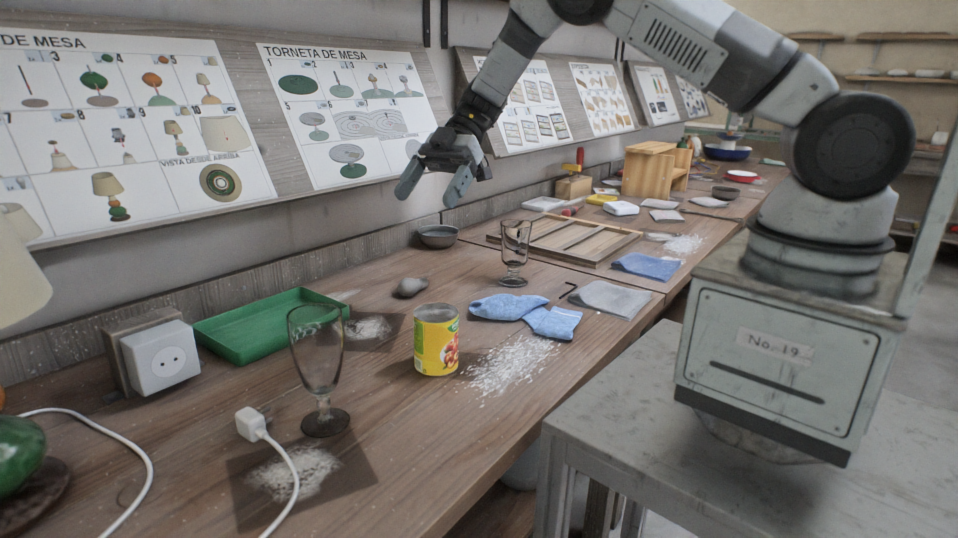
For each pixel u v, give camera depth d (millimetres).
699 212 1944
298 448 702
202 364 882
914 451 680
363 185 1096
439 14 1408
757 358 590
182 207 823
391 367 897
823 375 551
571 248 1497
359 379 860
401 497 629
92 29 787
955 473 644
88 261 877
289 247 1195
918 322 3006
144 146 802
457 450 710
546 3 692
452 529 1191
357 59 1174
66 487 608
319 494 629
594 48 2189
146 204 786
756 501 591
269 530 573
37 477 605
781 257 627
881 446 687
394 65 1260
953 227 3884
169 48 866
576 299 1176
